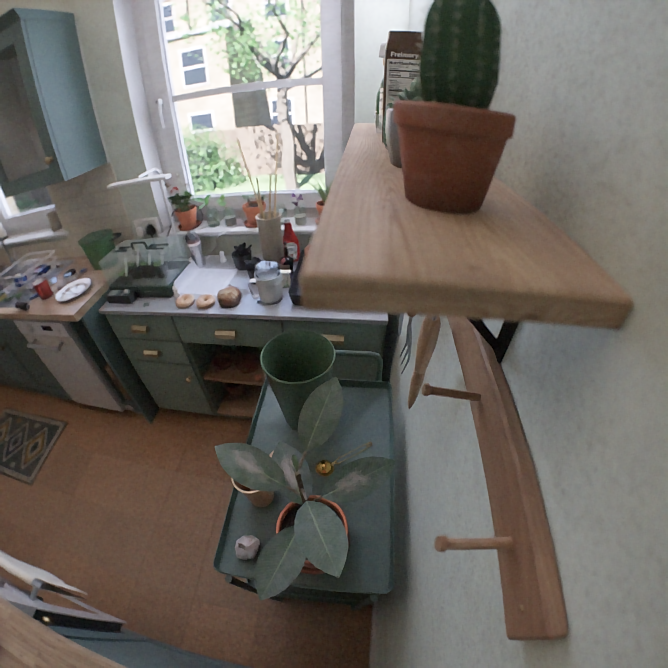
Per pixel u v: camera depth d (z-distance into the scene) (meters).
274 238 1.324
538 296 0.142
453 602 0.340
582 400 0.179
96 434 1.721
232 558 0.627
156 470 1.570
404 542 0.727
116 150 1.229
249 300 1.274
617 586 0.111
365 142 0.491
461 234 0.186
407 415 0.900
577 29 0.137
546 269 0.155
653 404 0.118
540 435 0.228
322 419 0.418
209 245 1.566
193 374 1.517
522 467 0.229
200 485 1.519
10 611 0.373
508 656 0.186
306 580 0.594
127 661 0.512
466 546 0.210
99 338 1.348
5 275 1.623
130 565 1.172
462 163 0.183
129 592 1.076
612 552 0.123
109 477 1.512
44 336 1.346
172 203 1.451
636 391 0.131
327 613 1.073
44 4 0.713
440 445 0.530
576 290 0.140
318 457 0.831
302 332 0.828
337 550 0.316
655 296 0.120
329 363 0.816
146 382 1.625
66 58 0.831
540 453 0.224
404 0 0.780
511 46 0.236
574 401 0.188
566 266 0.159
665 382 0.111
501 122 0.160
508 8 0.220
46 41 0.709
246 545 0.610
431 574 0.460
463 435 0.419
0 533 1.151
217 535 1.326
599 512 0.143
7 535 1.154
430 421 0.621
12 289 1.372
